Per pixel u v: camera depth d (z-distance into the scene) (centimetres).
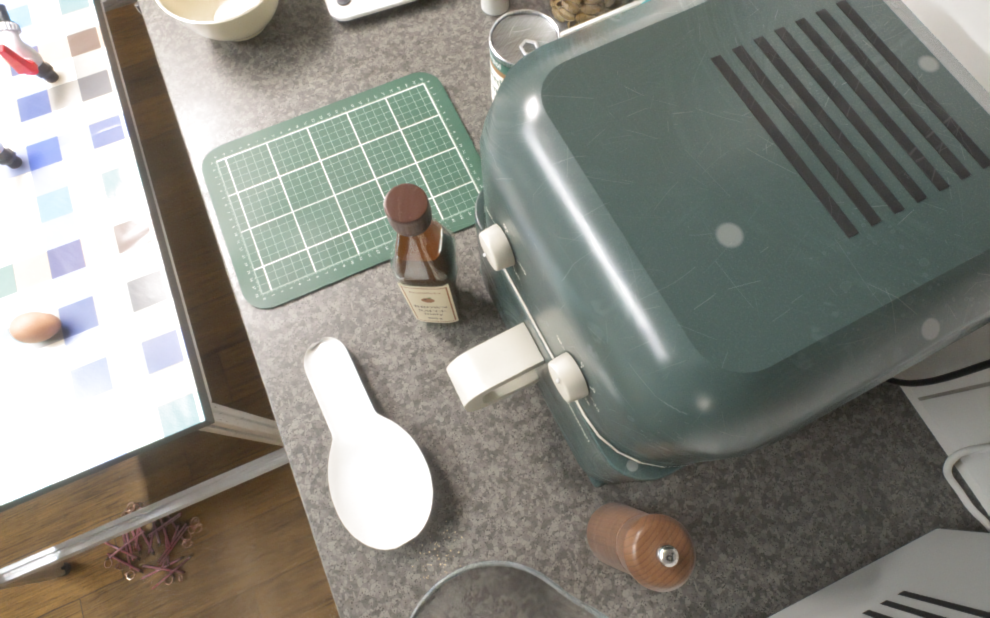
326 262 59.5
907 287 25.5
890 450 53.1
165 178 166.8
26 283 78.4
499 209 32.9
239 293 58.8
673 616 48.9
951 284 25.8
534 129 28.8
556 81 29.3
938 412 52.5
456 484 52.6
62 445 71.3
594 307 27.0
